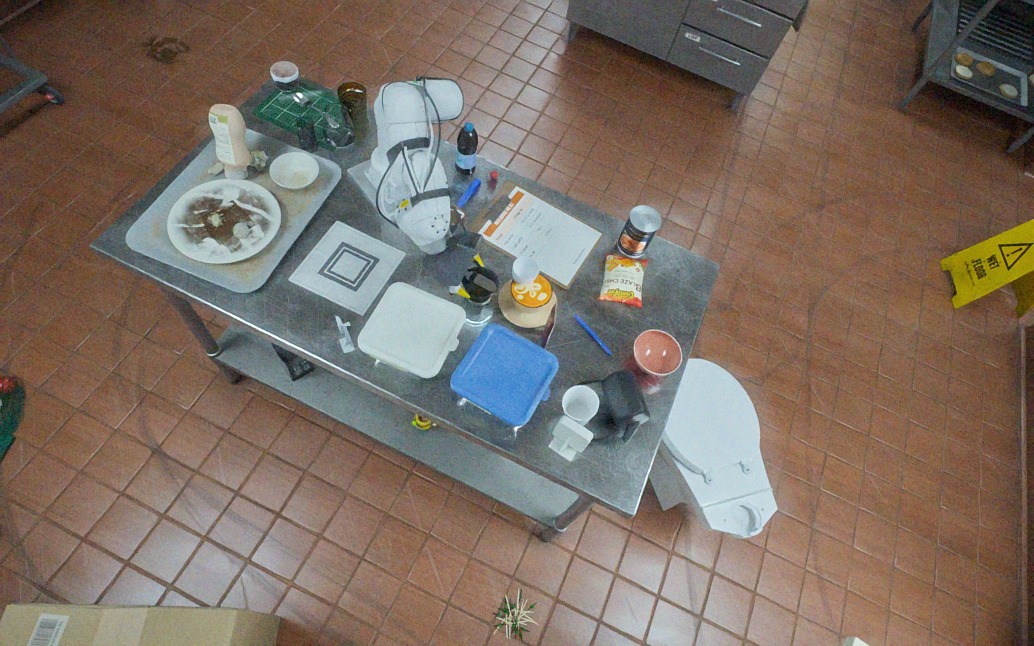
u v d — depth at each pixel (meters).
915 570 2.260
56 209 2.465
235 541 1.972
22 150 2.577
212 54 3.011
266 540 1.987
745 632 2.069
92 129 2.684
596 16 3.219
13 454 2.001
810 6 4.029
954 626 2.181
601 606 2.041
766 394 2.535
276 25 3.180
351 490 2.103
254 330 1.399
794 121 3.426
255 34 3.125
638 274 1.561
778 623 2.097
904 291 2.928
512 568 2.057
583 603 2.037
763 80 3.566
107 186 2.554
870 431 2.524
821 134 3.407
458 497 2.146
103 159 2.615
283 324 1.400
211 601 1.882
